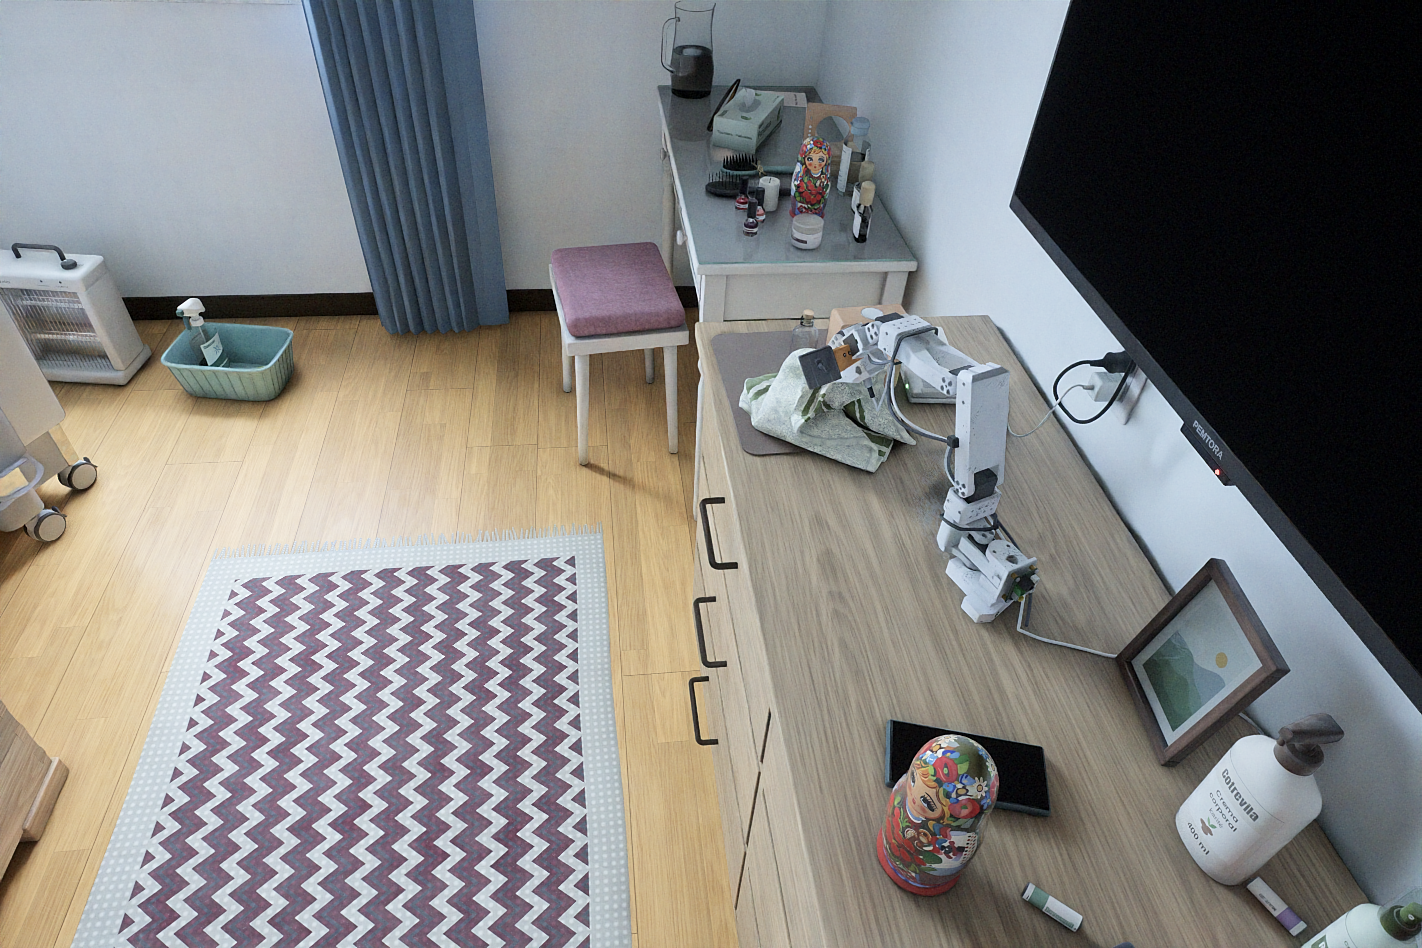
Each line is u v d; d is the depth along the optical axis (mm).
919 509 1134
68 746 1723
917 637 983
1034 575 969
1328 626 842
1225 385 772
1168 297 843
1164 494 1077
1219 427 782
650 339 2153
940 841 707
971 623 1001
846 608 1008
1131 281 899
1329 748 848
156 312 2777
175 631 1933
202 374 2440
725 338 1394
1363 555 641
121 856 1572
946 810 683
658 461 2421
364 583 2053
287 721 1783
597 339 2119
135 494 2231
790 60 2505
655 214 2772
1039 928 759
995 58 1459
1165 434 1069
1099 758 883
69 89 2331
